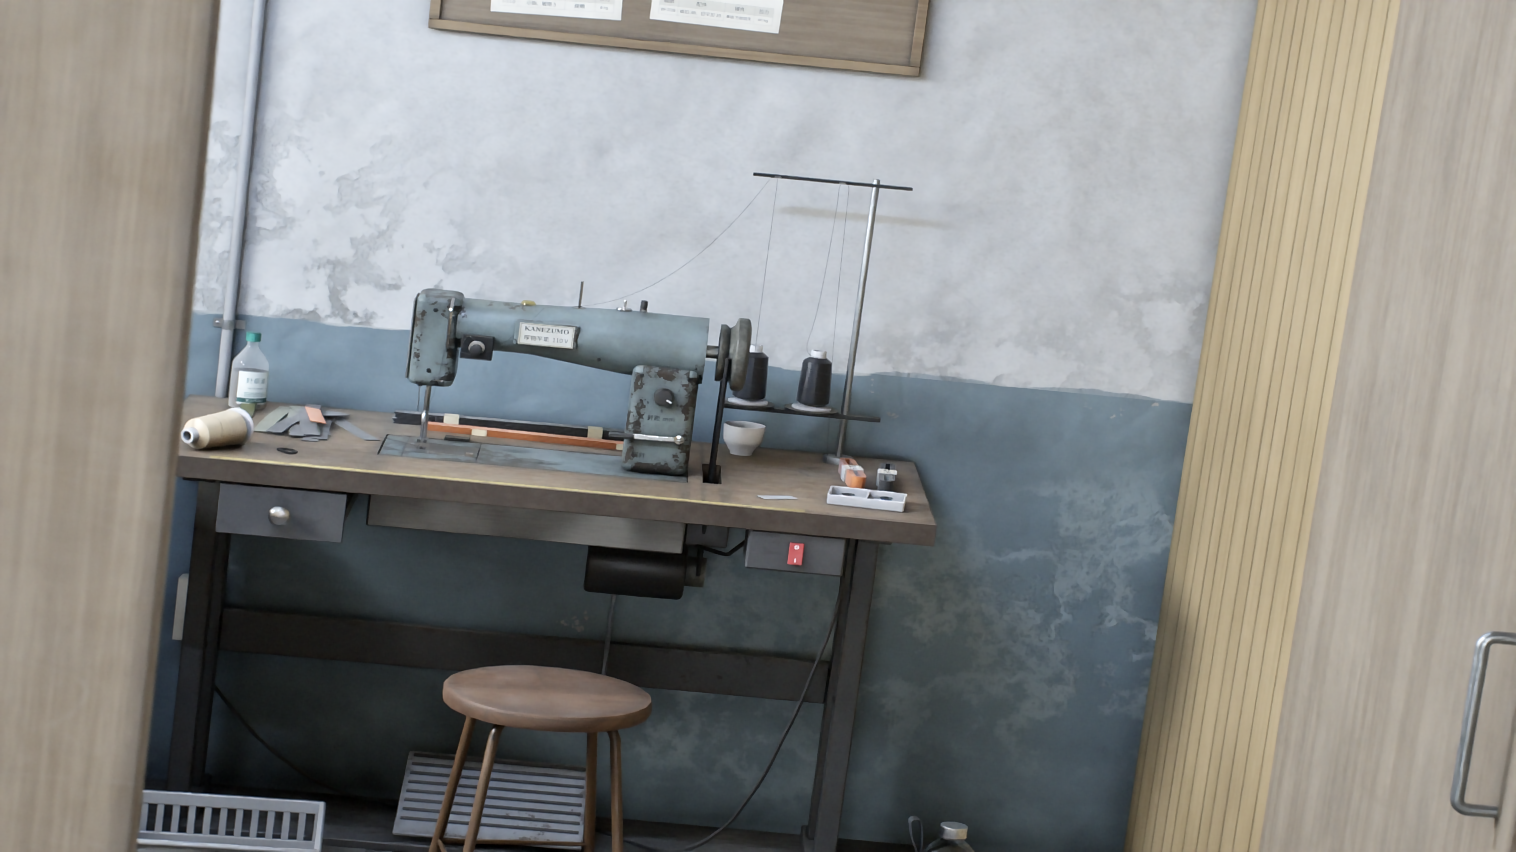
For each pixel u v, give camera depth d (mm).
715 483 5892
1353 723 4308
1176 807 5784
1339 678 4416
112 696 2147
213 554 5787
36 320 2099
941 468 6120
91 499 2122
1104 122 6003
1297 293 5288
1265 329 5516
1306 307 5206
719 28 5945
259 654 6161
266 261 6021
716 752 6216
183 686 5830
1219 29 5975
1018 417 6104
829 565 5576
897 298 6057
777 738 6213
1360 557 4380
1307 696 4594
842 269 6045
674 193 6012
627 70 5968
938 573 6158
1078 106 5997
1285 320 5356
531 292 6042
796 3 5939
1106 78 5988
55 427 2113
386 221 6011
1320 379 5037
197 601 5801
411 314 6045
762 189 6014
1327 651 4505
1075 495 6135
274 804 5574
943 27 5964
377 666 6171
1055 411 6104
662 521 5712
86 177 2083
